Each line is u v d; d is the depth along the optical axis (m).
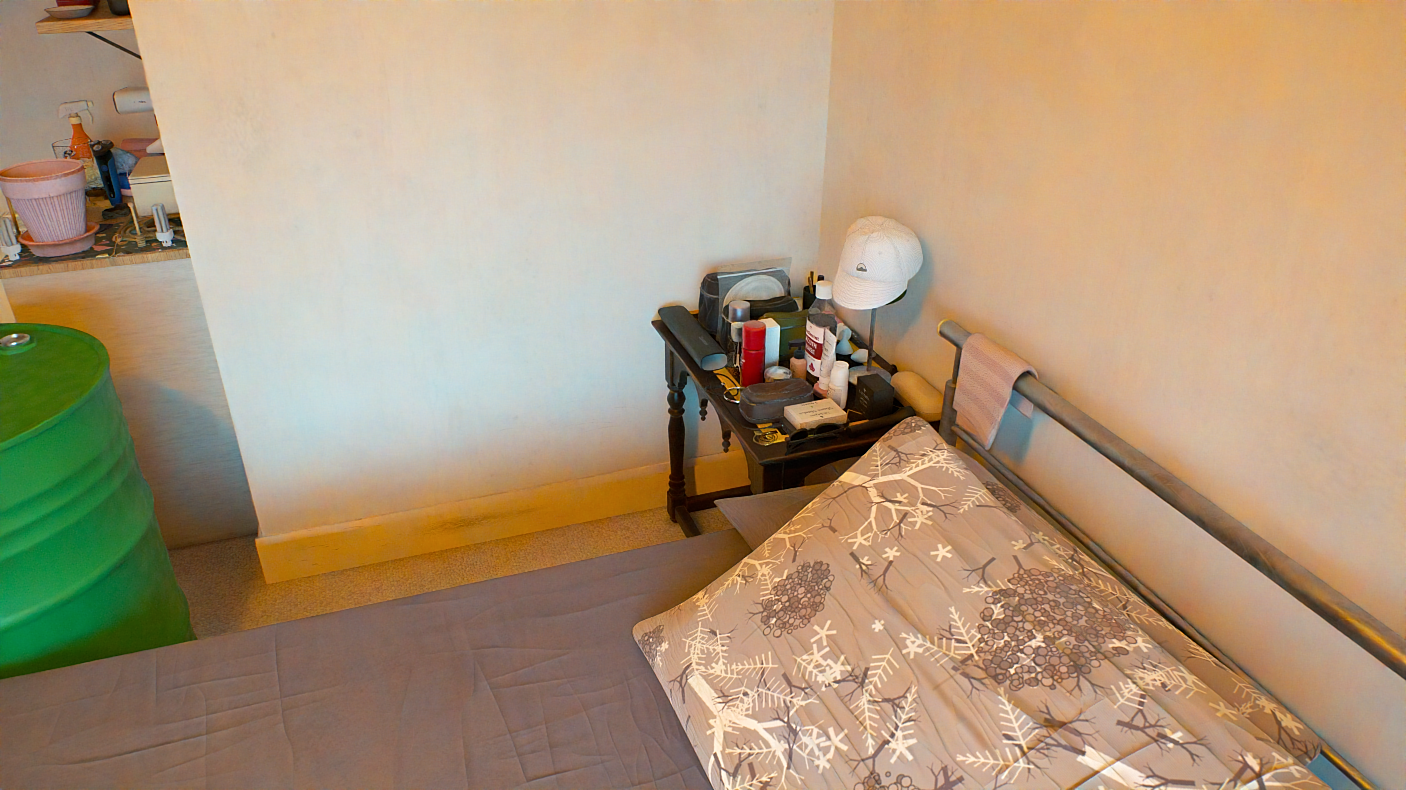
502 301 2.396
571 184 2.321
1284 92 1.241
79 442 1.560
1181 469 1.517
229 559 2.595
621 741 1.397
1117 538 1.683
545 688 1.488
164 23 1.882
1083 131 1.606
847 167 2.412
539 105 2.210
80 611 1.607
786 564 1.486
